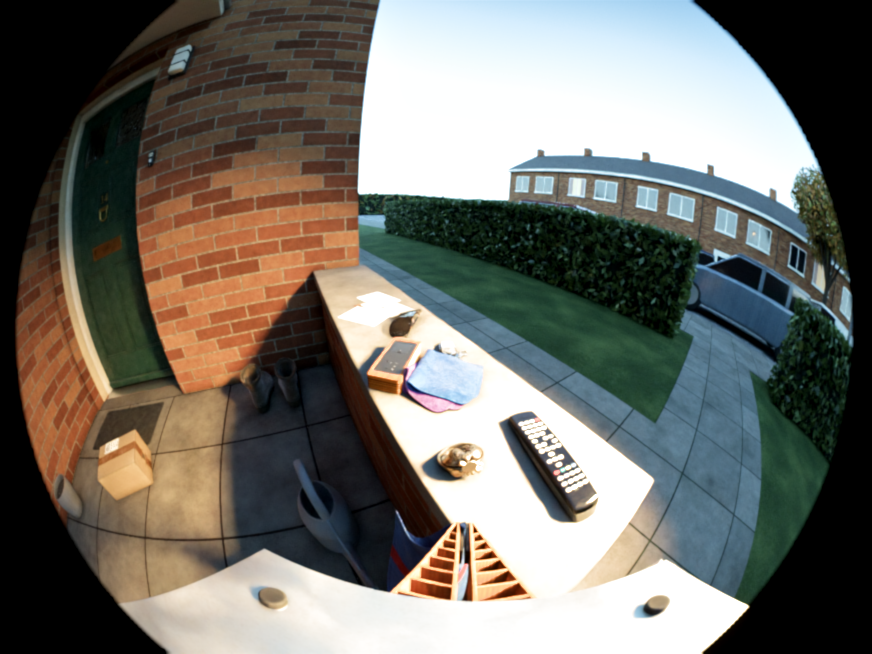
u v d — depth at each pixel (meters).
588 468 0.292
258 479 0.717
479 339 1.842
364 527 0.644
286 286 1.159
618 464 0.289
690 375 1.421
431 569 0.067
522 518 0.236
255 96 0.642
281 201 0.974
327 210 1.110
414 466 0.307
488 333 1.936
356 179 1.110
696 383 1.316
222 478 0.664
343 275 1.119
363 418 0.762
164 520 0.377
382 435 0.565
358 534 0.605
